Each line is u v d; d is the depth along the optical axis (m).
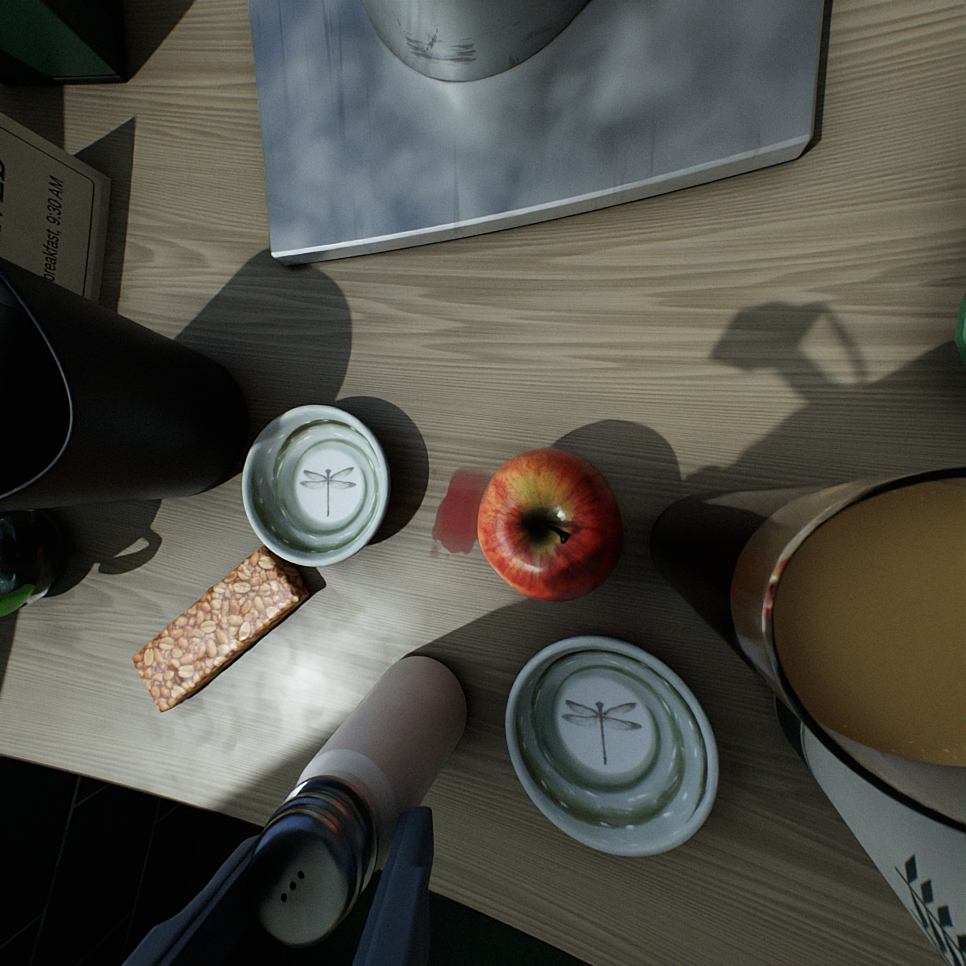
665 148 0.207
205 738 0.279
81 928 0.537
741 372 0.209
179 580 0.287
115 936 0.580
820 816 0.201
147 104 0.293
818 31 0.195
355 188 0.245
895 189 0.198
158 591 0.290
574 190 0.216
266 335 0.274
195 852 0.631
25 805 0.454
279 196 0.256
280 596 0.252
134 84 0.295
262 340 0.274
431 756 0.189
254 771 0.270
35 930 0.492
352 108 0.245
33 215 0.277
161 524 0.291
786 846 0.204
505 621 0.235
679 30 0.207
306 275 0.267
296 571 0.263
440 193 0.233
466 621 0.240
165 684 0.269
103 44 0.284
